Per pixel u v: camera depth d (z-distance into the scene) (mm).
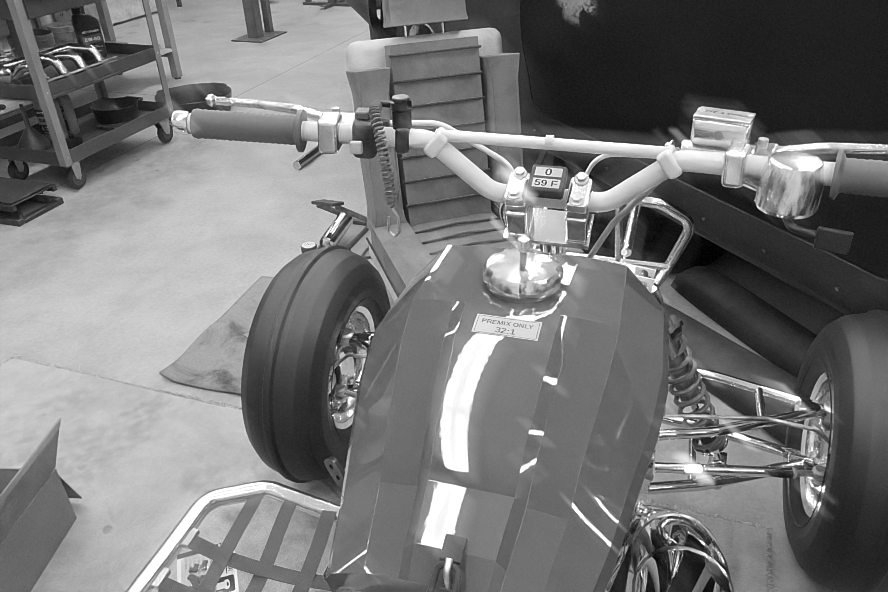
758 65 1529
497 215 2400
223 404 1931
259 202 3060
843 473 1165
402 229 2248
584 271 750
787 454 1412
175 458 1765
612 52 1942
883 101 1308
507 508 595
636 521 680
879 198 1375
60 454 1789
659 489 1311
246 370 1411
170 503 1642
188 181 3281
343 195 3095
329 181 3231
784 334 2009
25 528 1437
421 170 2286
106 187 3251
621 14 1871
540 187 800
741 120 722
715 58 1628
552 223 874
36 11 2866
